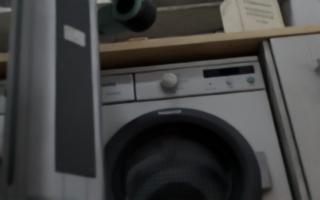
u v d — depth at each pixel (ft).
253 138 4.251
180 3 6.492
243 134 4.273
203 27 7.110
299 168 4.003
